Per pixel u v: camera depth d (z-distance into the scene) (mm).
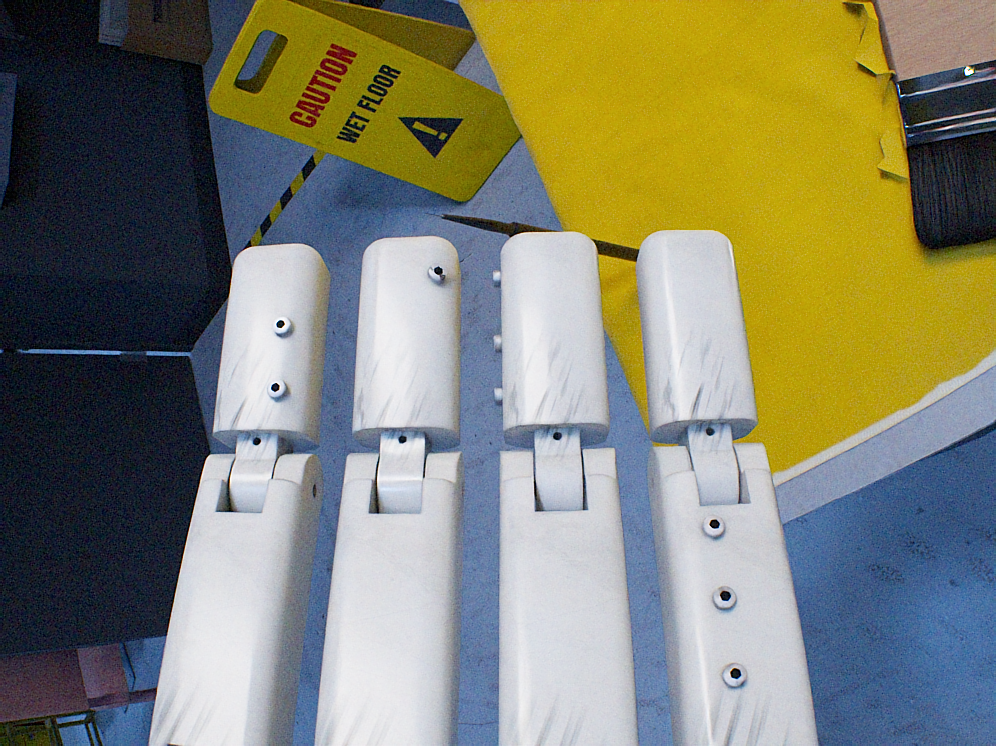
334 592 85
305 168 2276
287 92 1384
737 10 351
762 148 346
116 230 2402
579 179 430
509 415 98
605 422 97
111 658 2518
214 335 2763
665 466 94
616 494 92
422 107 1485
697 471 94
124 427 2596
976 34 254
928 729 956
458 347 106
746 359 98
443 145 1573
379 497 95
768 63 341
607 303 415
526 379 98
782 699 73
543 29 451
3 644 1923
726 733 72
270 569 87
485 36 488
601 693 76
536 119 454
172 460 2655
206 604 84
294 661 87
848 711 1059
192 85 2917
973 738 901
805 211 331
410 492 95
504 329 103
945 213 272
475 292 1705
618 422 1416
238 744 73
